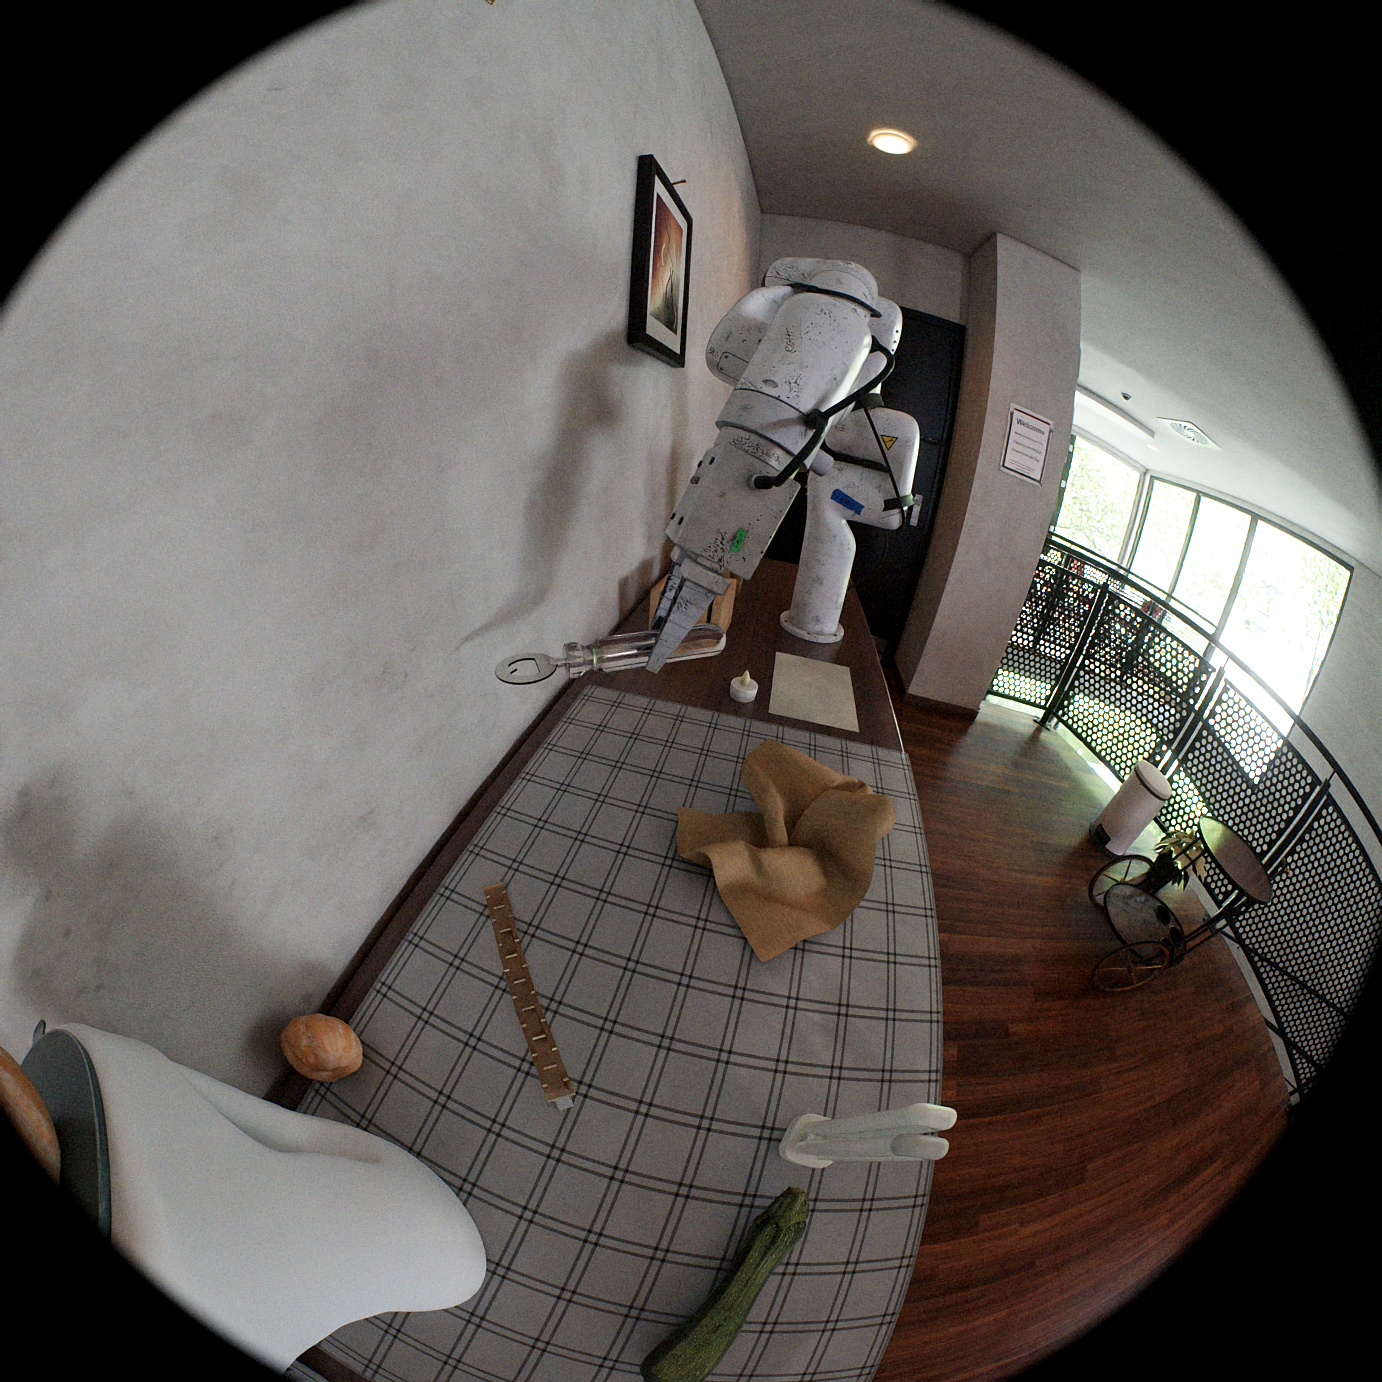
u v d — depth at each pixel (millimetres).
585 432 473
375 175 85
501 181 165
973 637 1883
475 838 380
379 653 271
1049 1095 564
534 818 406
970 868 1328
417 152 91
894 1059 220
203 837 145
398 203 115
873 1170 151
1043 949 992
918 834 399
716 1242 122
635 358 538
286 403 139
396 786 312
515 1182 151
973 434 1435
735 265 991
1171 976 665
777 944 296
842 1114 192
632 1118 199
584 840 390
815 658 695
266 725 187
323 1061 159
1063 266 617
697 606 297
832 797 353
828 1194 143
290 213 64
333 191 73
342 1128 132
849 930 317
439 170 116
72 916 54
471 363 259
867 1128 115
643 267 415
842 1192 142
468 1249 94
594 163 233
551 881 351
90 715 78
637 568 807
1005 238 683
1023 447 1279
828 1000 267
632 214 355
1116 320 716
